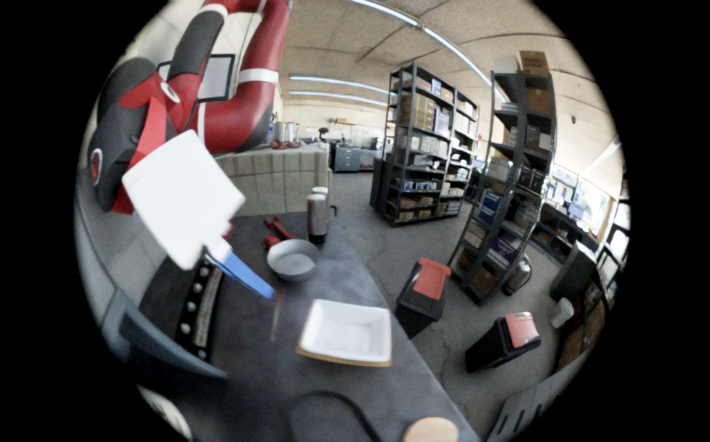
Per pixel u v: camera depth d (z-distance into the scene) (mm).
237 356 133
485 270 1084
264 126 316
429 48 1106
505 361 391
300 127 4955
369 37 1142
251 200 663
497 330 475
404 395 112
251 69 212
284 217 546
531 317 396
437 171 2226
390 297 1245
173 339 91
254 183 637
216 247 84
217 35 94
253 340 169
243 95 240
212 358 109
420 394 108
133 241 118
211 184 66
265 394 94
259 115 285
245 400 73
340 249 418
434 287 768
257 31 157
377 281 1413
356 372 152
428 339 852
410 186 2174
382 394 117
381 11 612
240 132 271
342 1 504
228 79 243
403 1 438
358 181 4724
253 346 159
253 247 378
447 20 506
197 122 184
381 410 93
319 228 404
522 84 425
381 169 2529
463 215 3092
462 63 1148
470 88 1750
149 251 175
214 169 69
